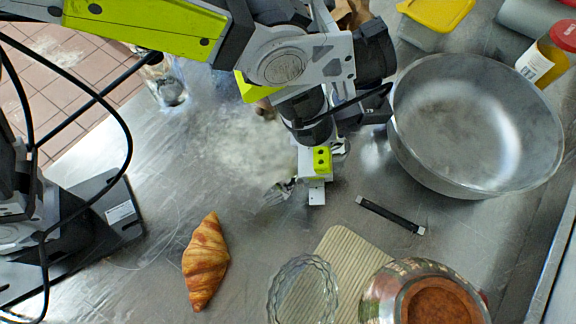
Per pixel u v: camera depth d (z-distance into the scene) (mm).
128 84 1691
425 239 462
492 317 417
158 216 474
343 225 470
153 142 531
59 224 349
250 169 510
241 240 459
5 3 143
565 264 392
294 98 302
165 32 184
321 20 281
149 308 418
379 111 384
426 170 423
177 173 506
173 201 485
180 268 441
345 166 514
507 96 511
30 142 332
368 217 476
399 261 358
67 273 429
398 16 675
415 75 517
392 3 694
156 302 421
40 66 1743
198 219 472
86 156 518
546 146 451
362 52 299
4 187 266
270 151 525
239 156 519
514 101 504
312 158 402
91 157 517
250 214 477
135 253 449
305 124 340
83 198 474
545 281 381
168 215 475
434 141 532
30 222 338
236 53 219
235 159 517
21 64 1748
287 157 521
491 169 502
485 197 429
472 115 548
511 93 504
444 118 553
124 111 558
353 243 456
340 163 517
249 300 423
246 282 433
